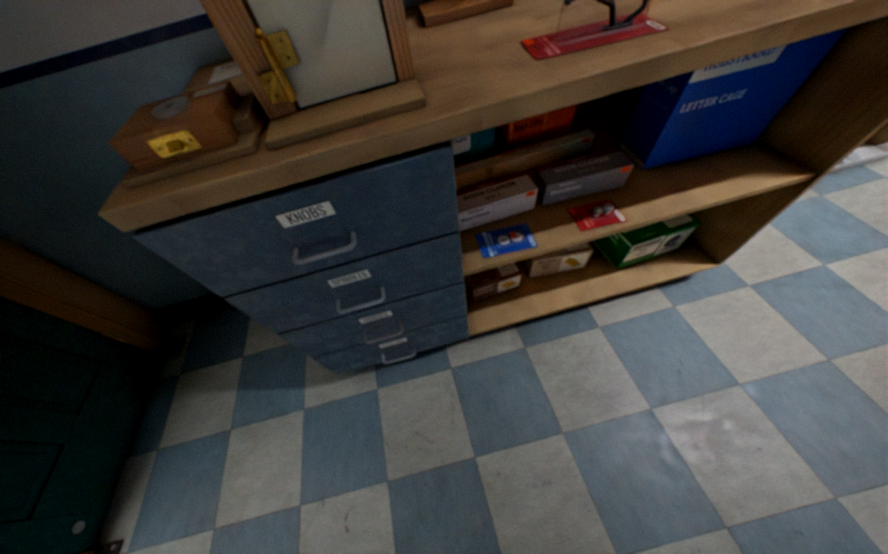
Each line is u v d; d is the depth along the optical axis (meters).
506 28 0.528
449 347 1.143
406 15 0.676
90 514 0.957
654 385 0.955
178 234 0.441
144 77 0.708
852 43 0.628
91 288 1.151
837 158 0.694
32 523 0.832
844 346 0.929
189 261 0.487
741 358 0.958
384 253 0.580
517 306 1.077
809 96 0.712
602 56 0.409
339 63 0.407
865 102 0.632
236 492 0.979
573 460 0.879
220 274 0.525
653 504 0.795
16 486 0.823
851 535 0.707
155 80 0.717
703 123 0.748
